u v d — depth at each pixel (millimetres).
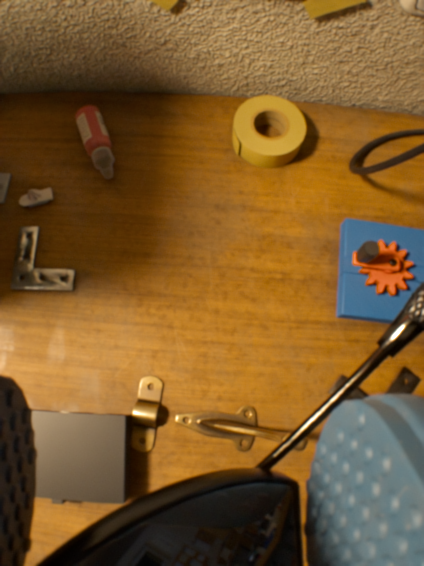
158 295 366
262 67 386
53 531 311
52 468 301
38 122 415
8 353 351
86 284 368
